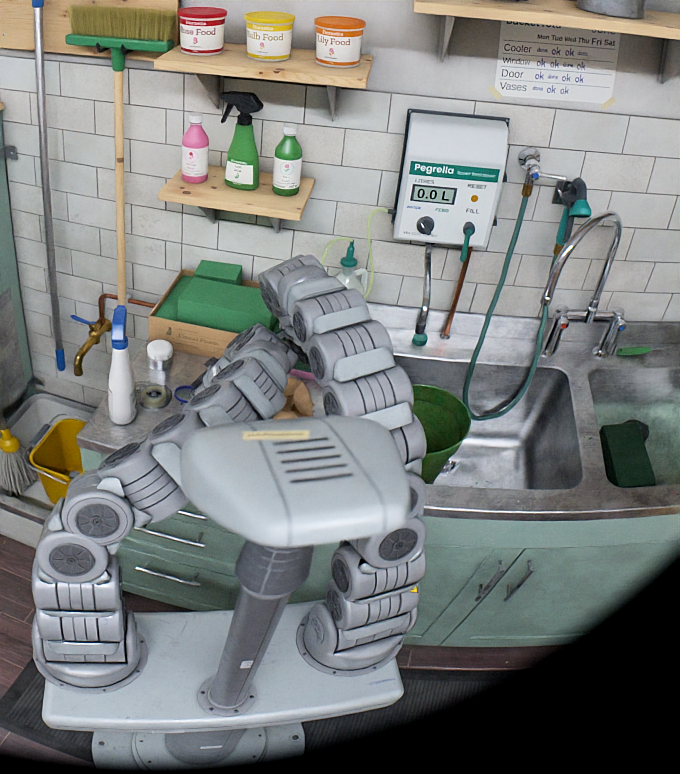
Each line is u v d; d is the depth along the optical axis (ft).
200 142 4.913
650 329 4.109
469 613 3.208
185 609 4.547
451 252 4.760
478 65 4.381
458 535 3.044
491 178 4.177
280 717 1.766
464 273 4.632
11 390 6.500
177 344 4.930
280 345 3.263
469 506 2.989
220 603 4.136
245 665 1.628
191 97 5.293
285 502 1.059
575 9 3.546
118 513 2.174
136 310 6.090
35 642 2.035
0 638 4.062
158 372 4.680
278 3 4.857
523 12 3.399
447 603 3.265
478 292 4.739
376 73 4.700
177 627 2.438
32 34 5.639
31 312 6.650
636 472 2.975
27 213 6.274
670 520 2.398
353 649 2.013
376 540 2.044
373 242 5.002
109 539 2.131
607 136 4.055
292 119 5.016
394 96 4.662
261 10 4.921
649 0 3.724
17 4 5.622
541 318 4.581
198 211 5.539
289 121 5.029
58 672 1.982
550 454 3.720
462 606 3.192
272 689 1.954
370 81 4.732
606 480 2.842
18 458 5.875
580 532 2.691
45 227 5.851
